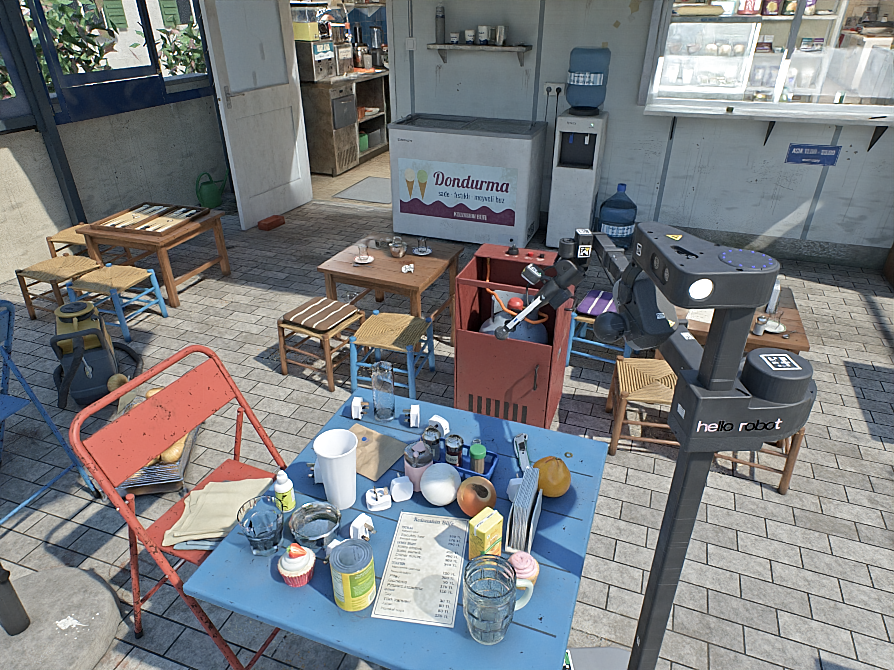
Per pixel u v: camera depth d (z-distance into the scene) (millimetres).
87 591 1896
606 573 2044
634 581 2018
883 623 1903
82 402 2806
